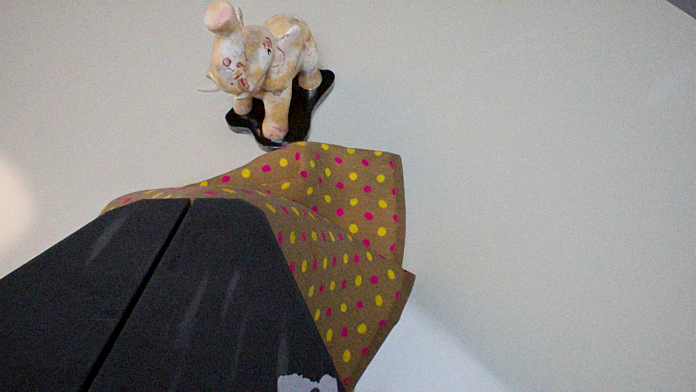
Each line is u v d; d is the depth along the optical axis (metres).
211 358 0.059
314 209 0.225
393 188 0.237
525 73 0.269
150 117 0.248
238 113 0.241
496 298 0.222
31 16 0.268
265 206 0.137
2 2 0.271
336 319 0.192
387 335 0.205
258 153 0.244
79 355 0.059
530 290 0.224
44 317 0.065
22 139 0.241
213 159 0.241
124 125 0.246
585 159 0.251
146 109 0.250
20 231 0.224
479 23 0.280
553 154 0.251
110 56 0.261
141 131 0.245
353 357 0.196
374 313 0.207
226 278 0.074
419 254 0.228
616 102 0.265
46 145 0.240
